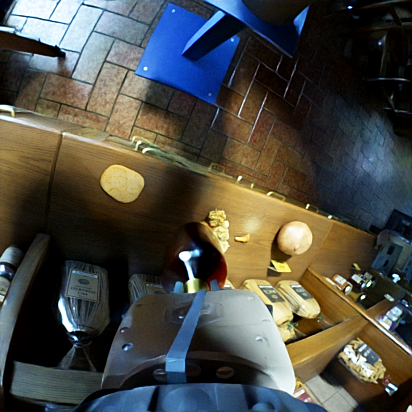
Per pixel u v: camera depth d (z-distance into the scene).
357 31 1.253
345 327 0.458
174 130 1.266
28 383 0.115
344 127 1.892
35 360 0.223
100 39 0.873
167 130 1.249
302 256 0.752
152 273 0.507
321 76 1.556
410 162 3.152
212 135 1.379
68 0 0.672
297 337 0.726
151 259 0.492
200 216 0.505
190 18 1.005
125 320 0.114
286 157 1.701
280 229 0.639
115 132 1.124
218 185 0.495
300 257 0.748
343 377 0.498
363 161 2.252
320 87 1.593
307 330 0.701
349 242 0.904
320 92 1.612
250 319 0.111
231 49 1.184
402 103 2.104
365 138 2.125
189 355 0.065
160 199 0.449
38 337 0.266
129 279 0.486
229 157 1.489
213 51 1.149
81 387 0.151
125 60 0.986
